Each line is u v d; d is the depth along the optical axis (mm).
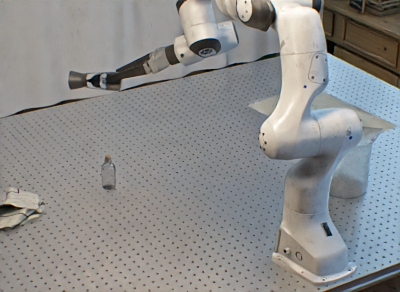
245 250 2368
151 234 2432
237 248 2376
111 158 2814
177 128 3001
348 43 4476
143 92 3257
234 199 2598
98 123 3029
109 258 2330
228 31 2615
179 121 3048
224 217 2511
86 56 3145
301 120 2150
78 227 2459
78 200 2585
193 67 3430
